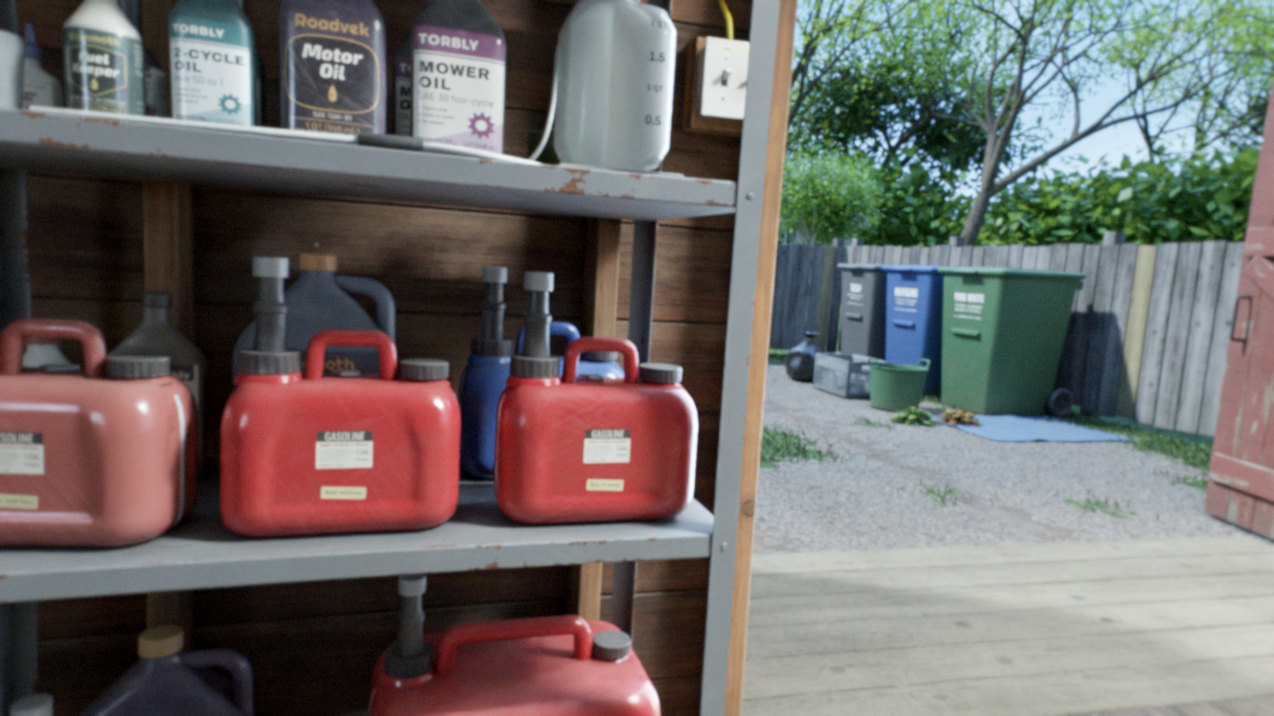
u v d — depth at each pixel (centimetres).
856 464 389.6
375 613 130.7
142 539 78.9
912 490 349.3
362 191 97.6
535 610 138.0
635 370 95.4
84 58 78.7
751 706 170.0
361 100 86.0
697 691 149.1
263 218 118.2
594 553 87.4
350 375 87.9
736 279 87.6
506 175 79.5
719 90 125.1
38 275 111.8
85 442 75.9
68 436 75.8
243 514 80.4
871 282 673.0
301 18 83.5
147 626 113.3
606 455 90.4
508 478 88.6
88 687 120.4
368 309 124.0
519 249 129.0
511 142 126.5
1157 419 521.4
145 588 75.5
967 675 190.0
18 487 76.0
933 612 223.4
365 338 86.3
